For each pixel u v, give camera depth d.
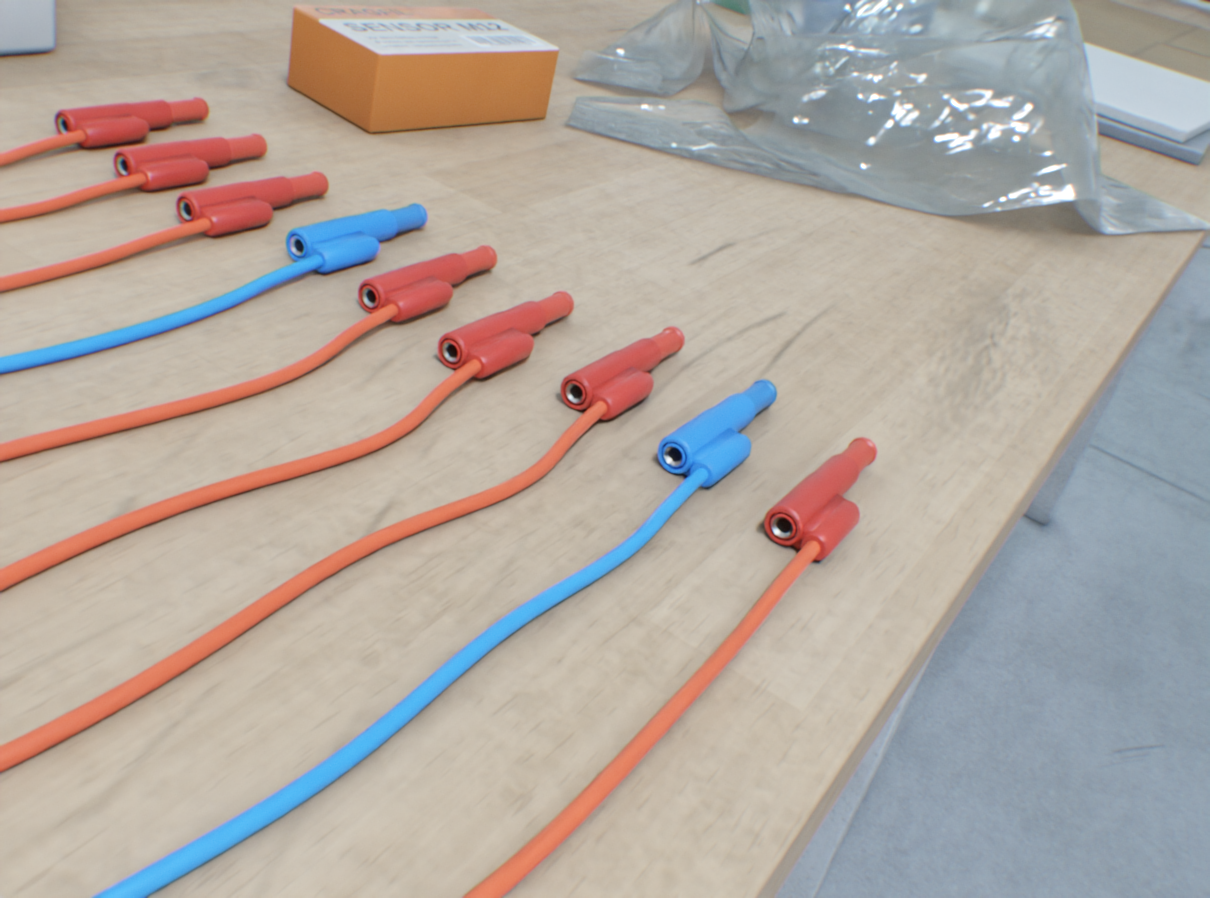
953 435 0.391
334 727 0.225
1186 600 2.046
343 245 0.388
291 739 0.220
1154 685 1.813
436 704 0.236
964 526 0.342
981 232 0.592
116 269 0.357
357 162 0.479
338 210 0.433
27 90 0.461
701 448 0.328
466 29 0.557
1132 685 1.800
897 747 1.560
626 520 0.305
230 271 0.373
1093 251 0.607
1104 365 0.475
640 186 0.535
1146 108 0.870
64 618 0.233
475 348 0.347
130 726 0.215
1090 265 0.585
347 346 0.350
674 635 0.270
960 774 1.545
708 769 0.237
